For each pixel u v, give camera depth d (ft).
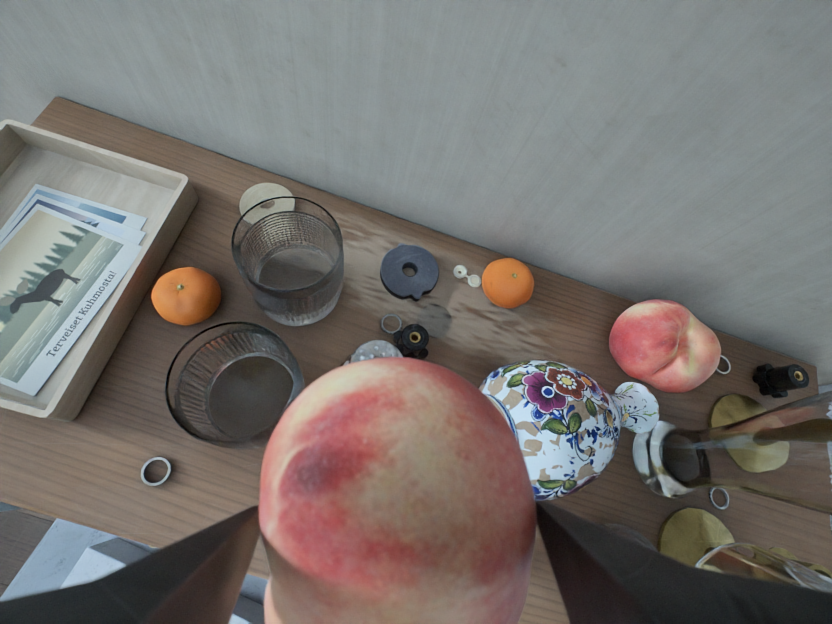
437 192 1.344
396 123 1.134
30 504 1.043
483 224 1.426
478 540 0.316
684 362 1.252
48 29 1.185
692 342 1.277
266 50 1.041
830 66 0.738
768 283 1.289
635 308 1.347
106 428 1.128
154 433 1.144
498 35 0.850
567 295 1.533
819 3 0.666
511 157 1.128
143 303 1.257
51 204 1.291
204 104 1.282
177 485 1.112
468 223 1.445
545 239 1.404
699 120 0.891
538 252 1.482
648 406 1.273
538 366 1.091
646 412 1.271
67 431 1.110
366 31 0.922
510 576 0.333
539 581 1.188
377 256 1.448
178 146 1.460
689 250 1.256
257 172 1.480
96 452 1.105
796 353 1.597
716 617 0.216
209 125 1.365
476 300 1.458
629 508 1.305
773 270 1.232
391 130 1.162
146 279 1.239
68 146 1.288
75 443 1.104
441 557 0.302
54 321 1.177
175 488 1.109
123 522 1.064
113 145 1.417
